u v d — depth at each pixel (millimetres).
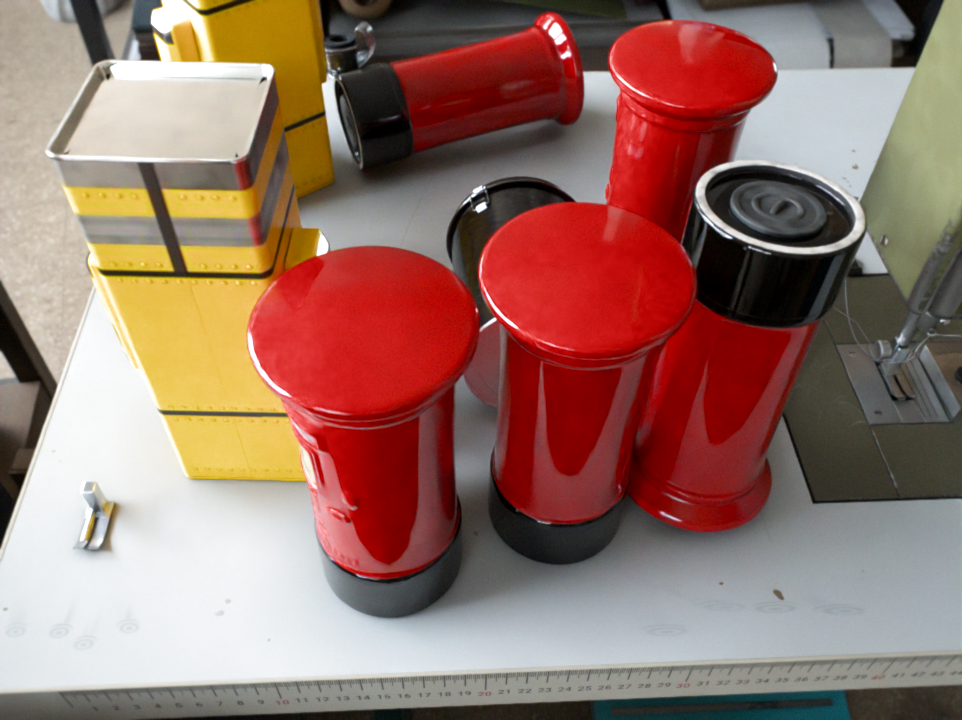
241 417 446
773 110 741
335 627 433
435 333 321
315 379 307
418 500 370
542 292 336
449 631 433
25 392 1116
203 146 339
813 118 734
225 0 523
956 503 486
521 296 336
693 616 440
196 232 354
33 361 1108
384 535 381
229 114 353
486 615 438
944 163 405
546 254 349
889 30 1991
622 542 467
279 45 565
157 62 371
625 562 459
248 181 337
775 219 366
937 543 469
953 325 576
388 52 2010
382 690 429
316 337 318
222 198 341
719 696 1031
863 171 686
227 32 537
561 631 433
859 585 452
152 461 497
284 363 312
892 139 451
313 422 328
